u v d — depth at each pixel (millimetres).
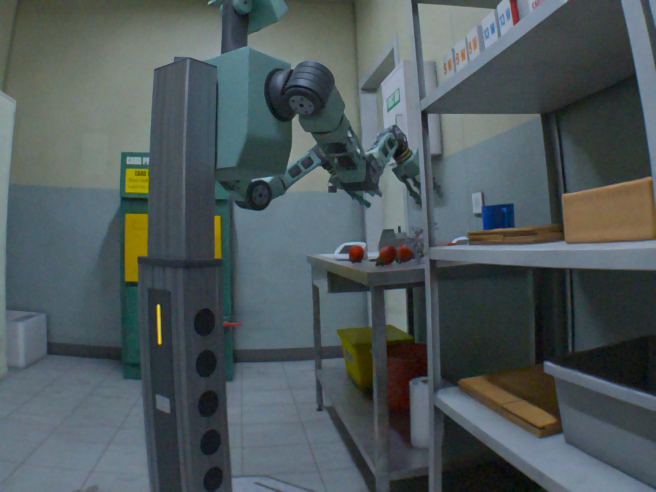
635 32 585
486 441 894
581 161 1355
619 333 1114
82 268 3454
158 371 936
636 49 583
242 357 3484
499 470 1554
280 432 2103
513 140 1754
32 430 1811
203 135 1087
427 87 2491
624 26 834
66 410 2141
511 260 887
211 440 895
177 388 899
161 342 945
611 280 1177
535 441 817
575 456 719
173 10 4130
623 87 1184
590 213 796
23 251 3395
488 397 1054
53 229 3489
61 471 1479
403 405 1754
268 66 1189
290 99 1131
